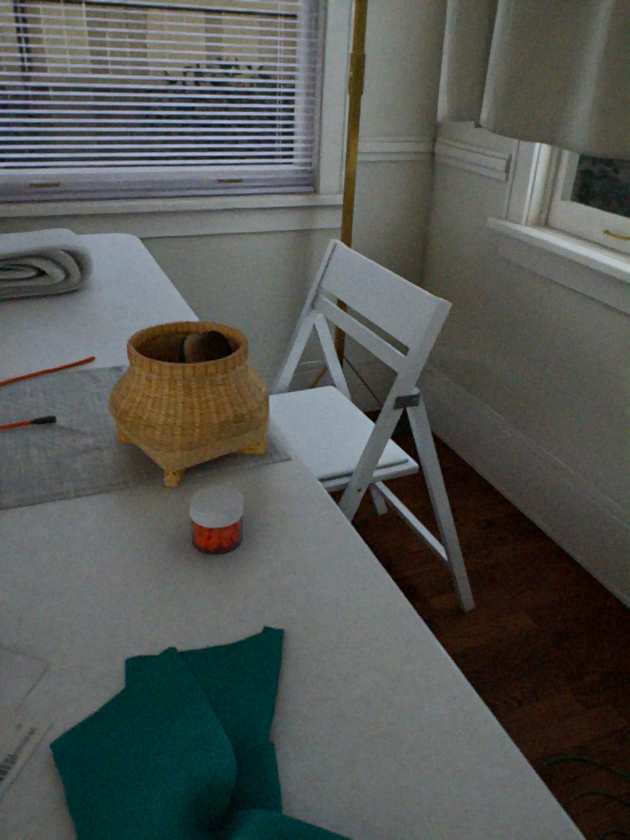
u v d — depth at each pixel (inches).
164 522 28.19
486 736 20.10
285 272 87.24
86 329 45.85
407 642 23.12
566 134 46.35
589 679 59.77
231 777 16.82
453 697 21.25
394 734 20.02
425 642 23.16
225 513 25.81
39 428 34.23
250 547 27.05
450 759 19.40
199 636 22.94
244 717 19.76
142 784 17.61
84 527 27.67
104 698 20.65
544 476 76.56
